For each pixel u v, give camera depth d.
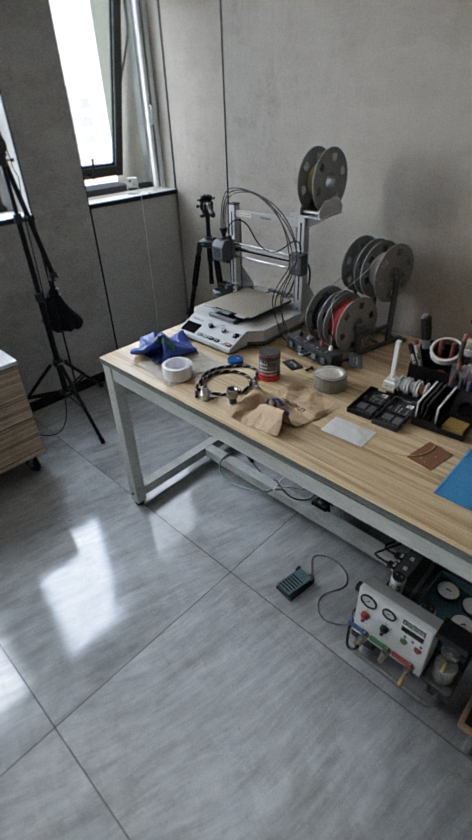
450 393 1.331
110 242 2.801
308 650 1.568
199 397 1.492
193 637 1.617
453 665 1.321
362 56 1.546
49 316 2.455
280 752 1.326
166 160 2.948
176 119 2.748
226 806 1.228
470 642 1.164
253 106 1.900
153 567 1.865
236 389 1.427
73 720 1.409
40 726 1.398
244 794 1.248
